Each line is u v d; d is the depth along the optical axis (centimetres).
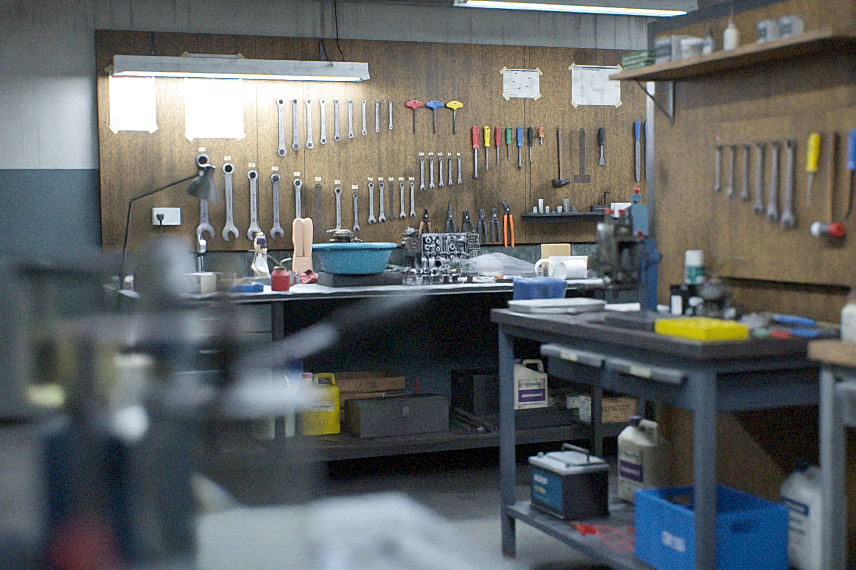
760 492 408.5
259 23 627.6
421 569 115.1
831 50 369.0
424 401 591.8
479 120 669.2
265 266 605.5
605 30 697.3
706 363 326.5
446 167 663.9
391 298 133.1
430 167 660.5
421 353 667.9
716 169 418.4
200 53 614.4
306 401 96.4
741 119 411.0
